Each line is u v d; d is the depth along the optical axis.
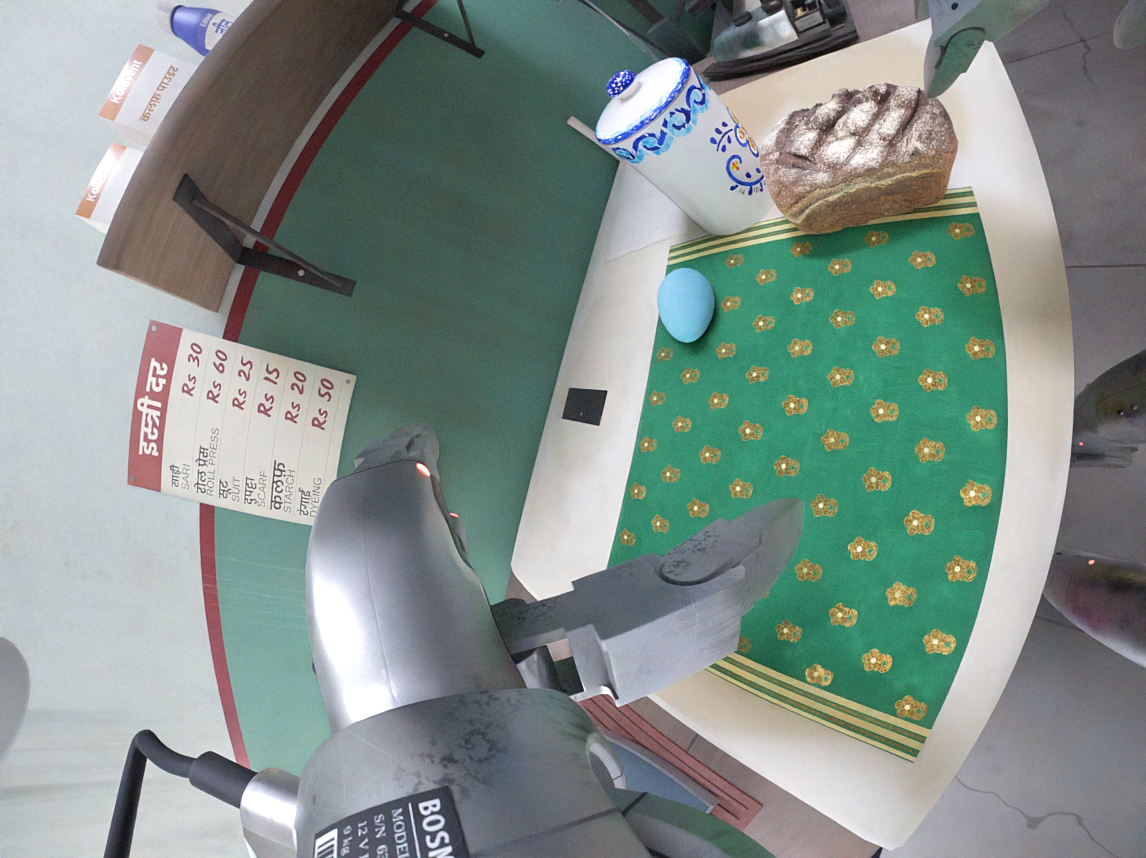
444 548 0.067
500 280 0.531
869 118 0.142
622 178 0.541
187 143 0.117
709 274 0.364
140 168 0.095
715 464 0.316
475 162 0.467
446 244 0.470
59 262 0.138
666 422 0.372
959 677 0.111
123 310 0.203
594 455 0.449
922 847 0.287
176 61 0.111
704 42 0.767
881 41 0.186
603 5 0.525
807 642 0.206
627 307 0.462
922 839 0.298
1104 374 0.148
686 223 0.401
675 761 0.264
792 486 0.254
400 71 0.351
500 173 0.495
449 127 0.427
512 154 0.500
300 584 0.392
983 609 0.115
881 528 0.190
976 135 0.132
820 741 0.163
